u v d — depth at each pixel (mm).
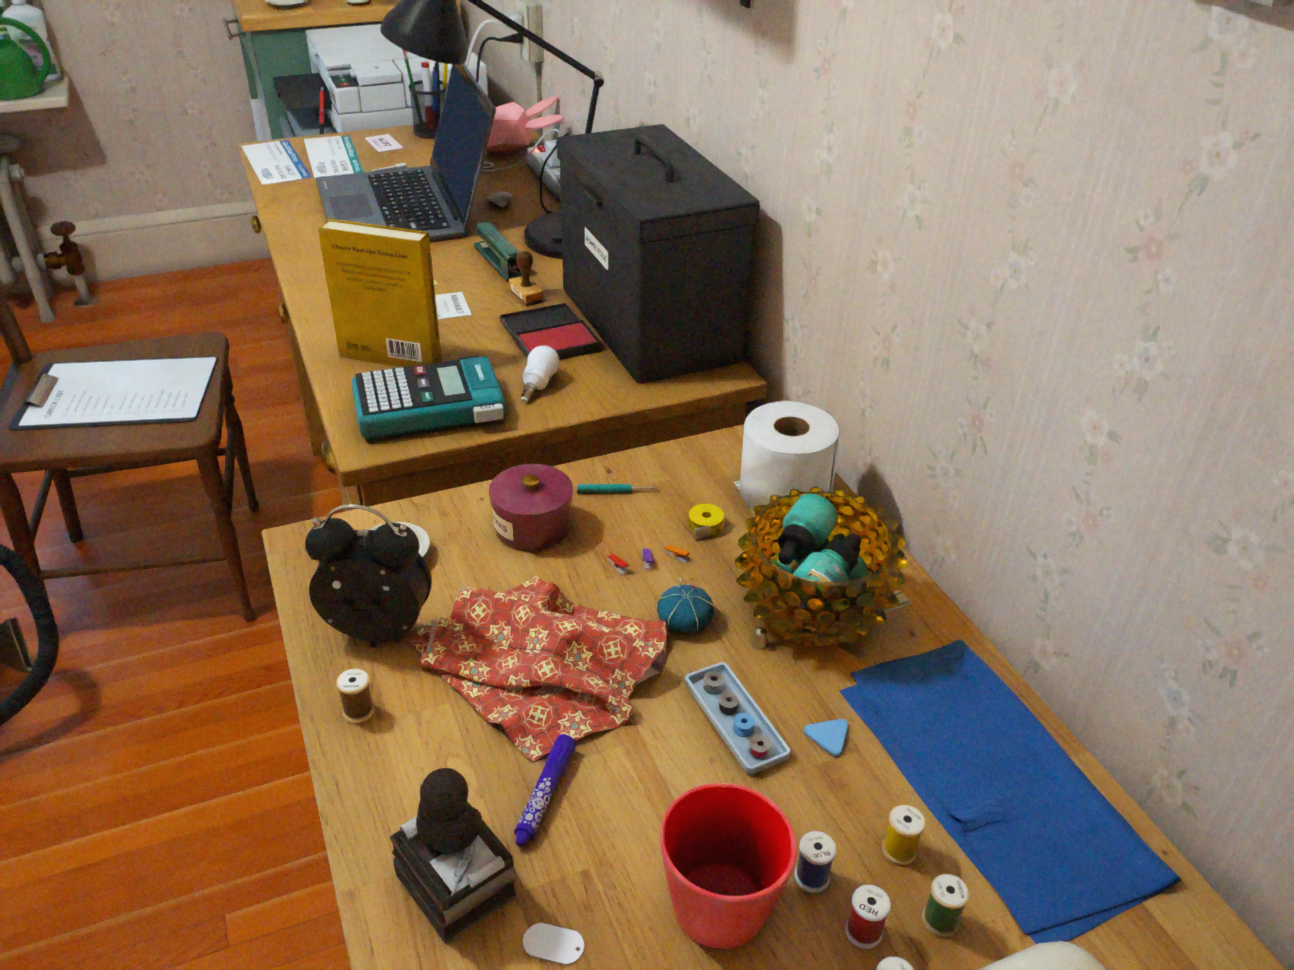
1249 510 859
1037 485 1091
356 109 2328
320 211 1972
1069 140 952
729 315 1529
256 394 2857
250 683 2065
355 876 926
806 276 1435
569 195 1618
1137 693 1022
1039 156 991
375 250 1449
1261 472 841
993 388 1123
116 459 1895
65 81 2922
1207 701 943
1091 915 915
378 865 935
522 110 2183
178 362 2115
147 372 2082
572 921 899
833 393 1435
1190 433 898
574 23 2047
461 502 1336
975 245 1101
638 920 901
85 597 2237
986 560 1199
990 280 1091
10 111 2793
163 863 1756
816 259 1401
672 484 1376
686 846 911
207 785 1878
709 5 1526
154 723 1982
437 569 1237
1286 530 832
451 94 2017
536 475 1283
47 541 2372
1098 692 1073
